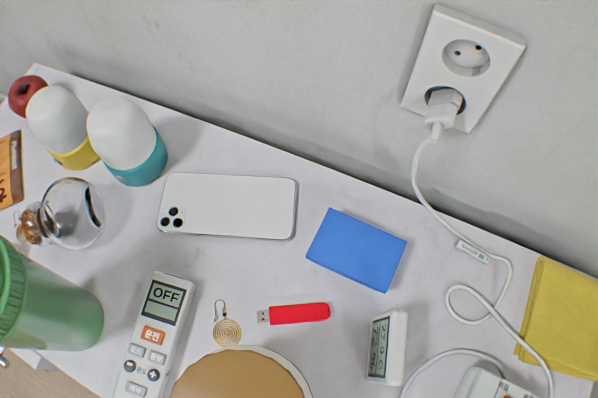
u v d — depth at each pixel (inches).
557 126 12.09
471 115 13.20
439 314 15.63
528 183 15.48
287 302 16.00
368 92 15.38
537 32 9.57
